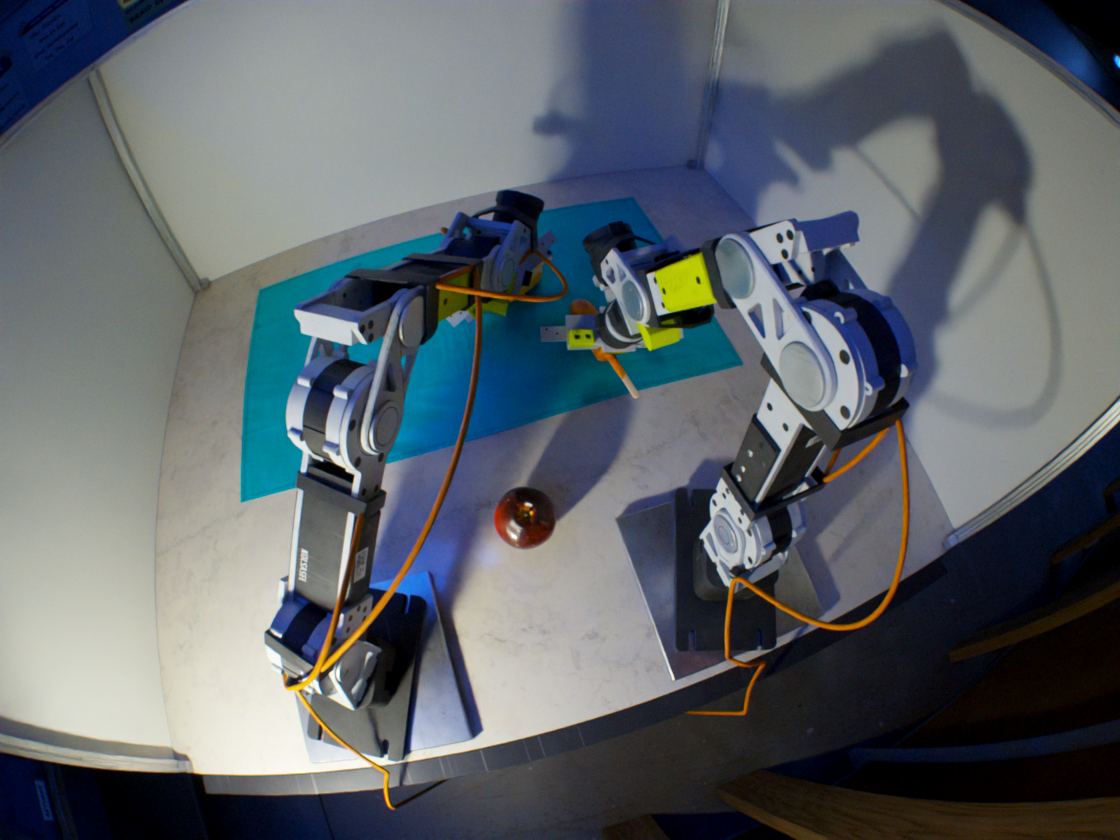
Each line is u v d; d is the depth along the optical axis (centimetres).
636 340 61.7
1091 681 48.3
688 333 80.4
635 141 99.1
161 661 52.7
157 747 42.8
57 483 40.2
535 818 112.9
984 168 38.6
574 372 76.5
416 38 65.6
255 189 79.3
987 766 56.4
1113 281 24.8
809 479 43.1
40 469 36.8
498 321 81.8
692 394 74.5
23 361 34.3
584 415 72.8
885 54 43.9
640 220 95.6
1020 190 34.4
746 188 94.4
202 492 66.7
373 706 47.8
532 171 99.9
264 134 70.2
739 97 82.5
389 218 98.2
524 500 58.2
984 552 145.4
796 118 70.1
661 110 92.9
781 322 29.6
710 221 96.3
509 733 51.9
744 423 72.0
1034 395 42.5
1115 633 53.6
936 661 127.7
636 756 122.0
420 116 80.4
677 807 113.5
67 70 39.2
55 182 36.2
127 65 40.6
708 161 104.4
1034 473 44.4
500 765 50.2
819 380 26.9
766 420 35.6
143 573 56.3
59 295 42.3
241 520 64.6
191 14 40.5
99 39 39.4
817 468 42.4
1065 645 76.3
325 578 39.8
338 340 33.0
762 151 83.8
